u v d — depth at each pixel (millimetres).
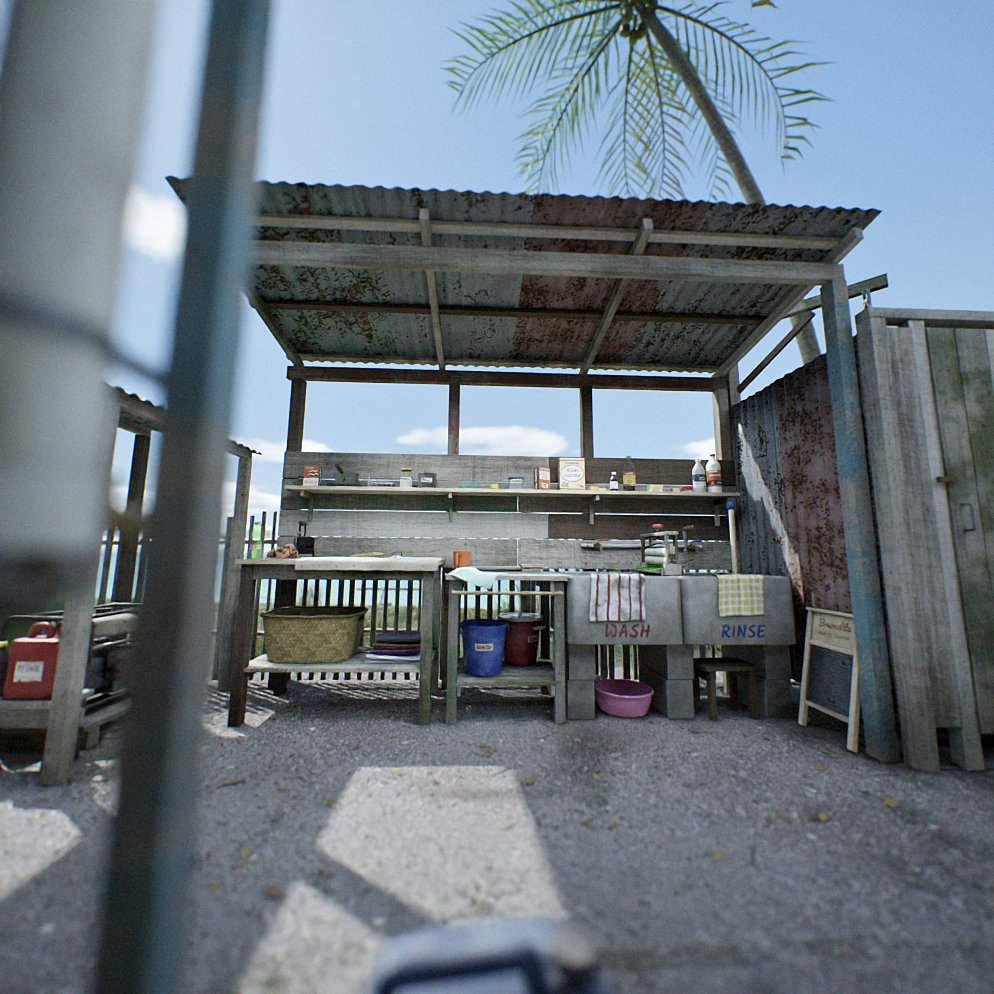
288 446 2949
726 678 2717
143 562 400
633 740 2032
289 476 2901
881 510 1954
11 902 1067
